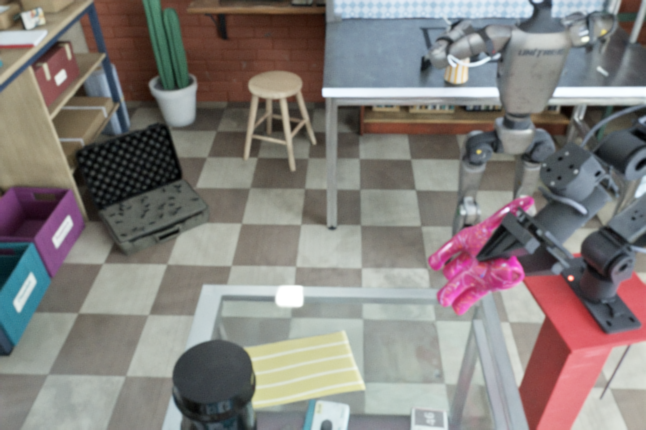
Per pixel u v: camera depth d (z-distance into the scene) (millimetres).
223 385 666
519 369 2076
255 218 2792
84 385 2045
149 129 2725
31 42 2267
